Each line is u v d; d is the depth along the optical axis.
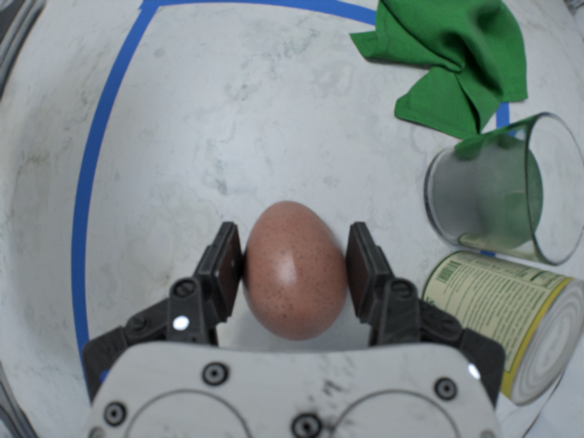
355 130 0.154
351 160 0.155
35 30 0.134
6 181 0.146
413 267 0.160
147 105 0.149
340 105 0.153
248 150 0.153
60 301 0.155
